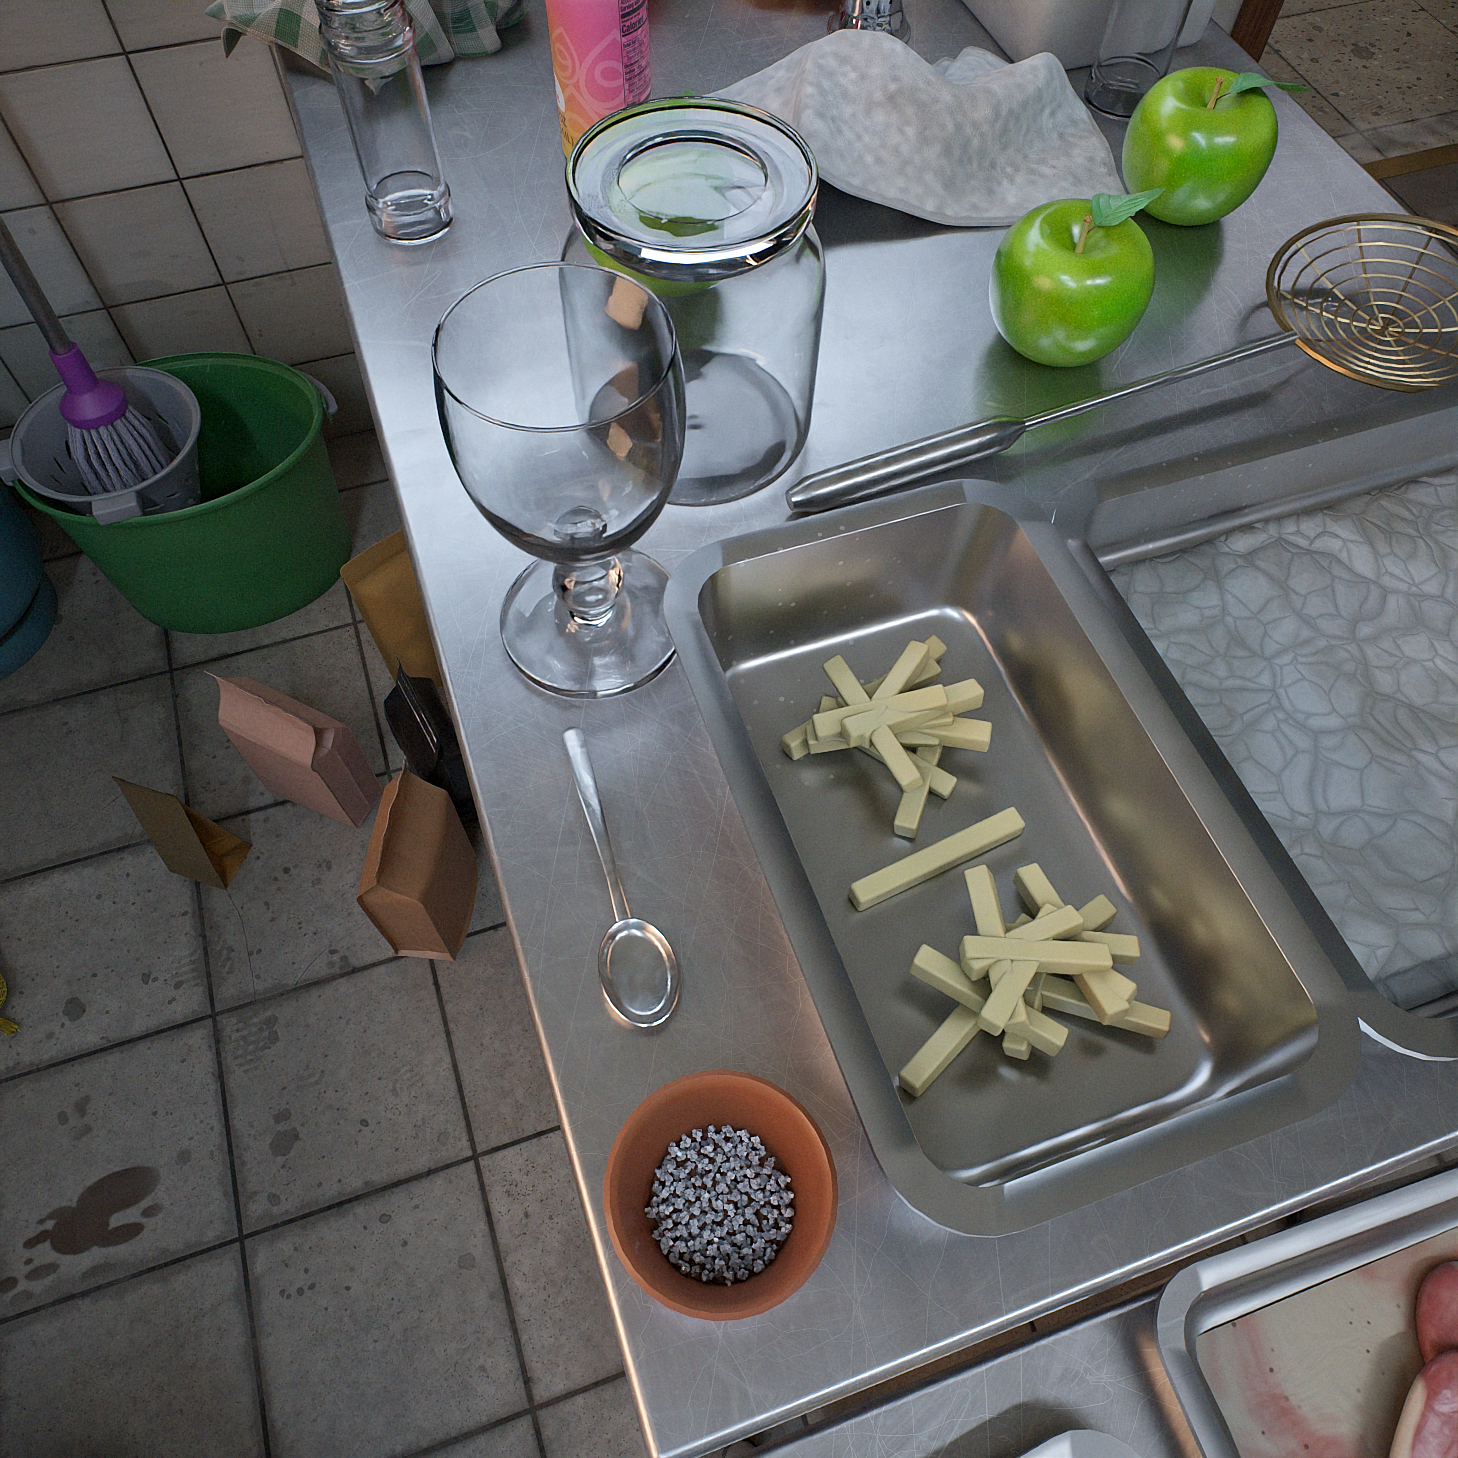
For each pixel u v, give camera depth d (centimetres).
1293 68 233.5
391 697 134.5
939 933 43.1
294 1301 116.9
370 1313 116.5
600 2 57.4
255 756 134.7
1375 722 47.9
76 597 161.4
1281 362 59.6
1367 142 221.0
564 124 64.1
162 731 150.6
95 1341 114.8
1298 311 61.7
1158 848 41.4
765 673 48.9
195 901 138.7
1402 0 247.4
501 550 52.5
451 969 134.9
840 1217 38.3
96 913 137.7
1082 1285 37.4
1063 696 45.1
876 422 57.0
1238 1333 39.9
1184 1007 41.6
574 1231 120.7
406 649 146.9
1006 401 57.9
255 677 155.1
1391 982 42.2
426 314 60.5
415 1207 121.6
